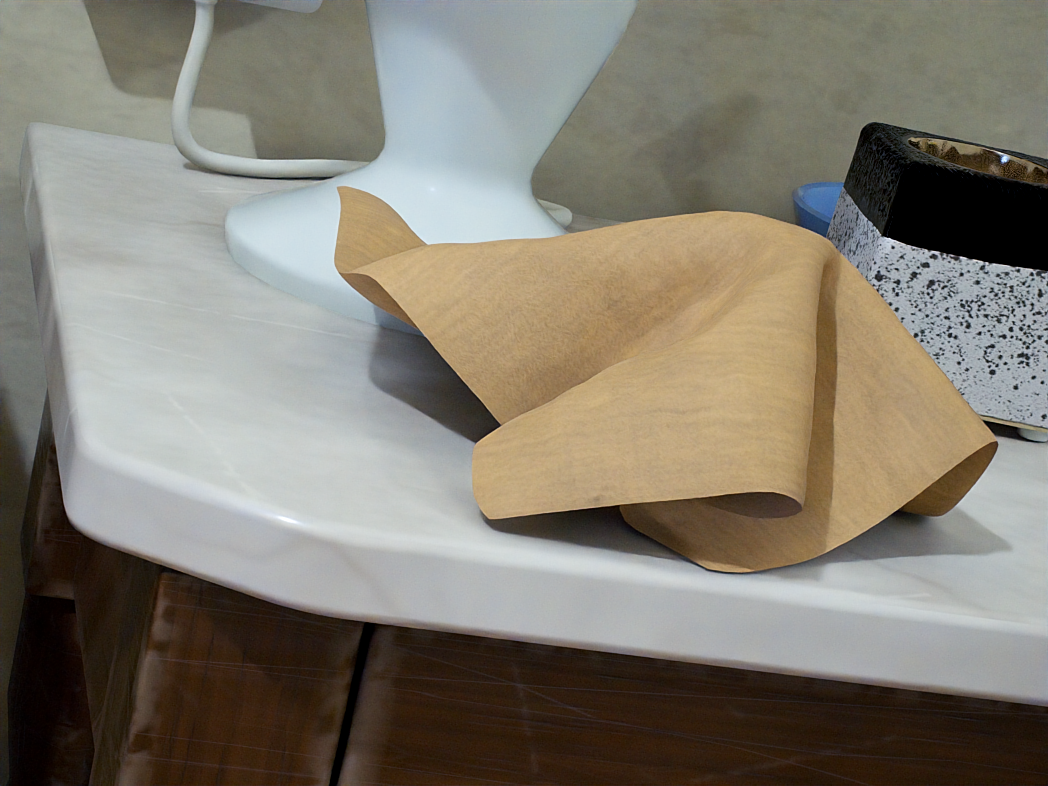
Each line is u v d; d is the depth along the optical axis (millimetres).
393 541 561
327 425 622
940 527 654
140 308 682
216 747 589
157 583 575
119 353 640
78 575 847
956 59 943
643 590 576
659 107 925
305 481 580
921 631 594
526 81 729
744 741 617
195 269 731
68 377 621
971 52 943
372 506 574
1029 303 739
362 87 900
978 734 630
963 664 599
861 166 774
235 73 890
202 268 733
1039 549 655
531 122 740
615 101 921
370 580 562
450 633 592
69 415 600
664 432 577
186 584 575
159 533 568
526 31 719
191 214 790
